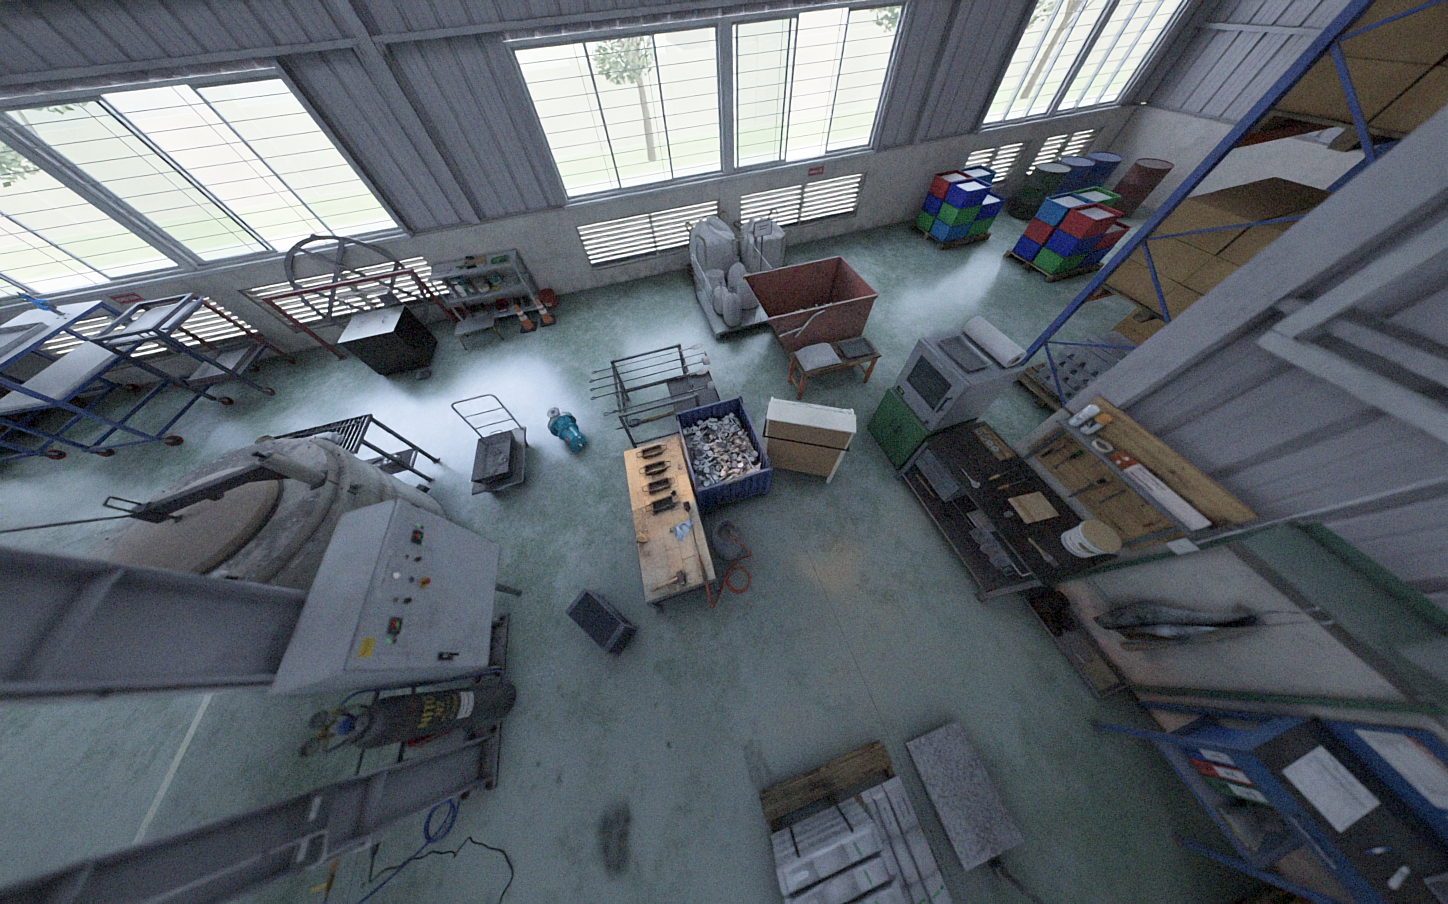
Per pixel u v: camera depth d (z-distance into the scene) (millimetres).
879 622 3005
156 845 1174
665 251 6465
